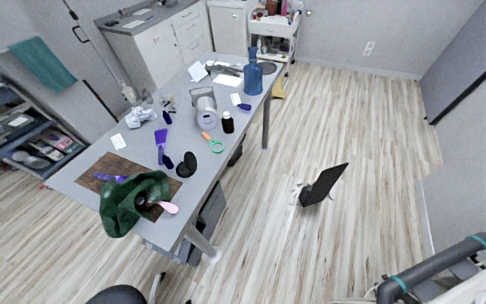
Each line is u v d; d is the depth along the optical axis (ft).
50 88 4.486
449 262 1.697
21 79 4.260
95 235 4.780
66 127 5.735
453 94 5.918
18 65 4.167
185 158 2.288
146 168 2.608
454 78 6.126
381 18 7.340
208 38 8.856
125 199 1.937
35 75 4.219
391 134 6.440
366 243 4.388
